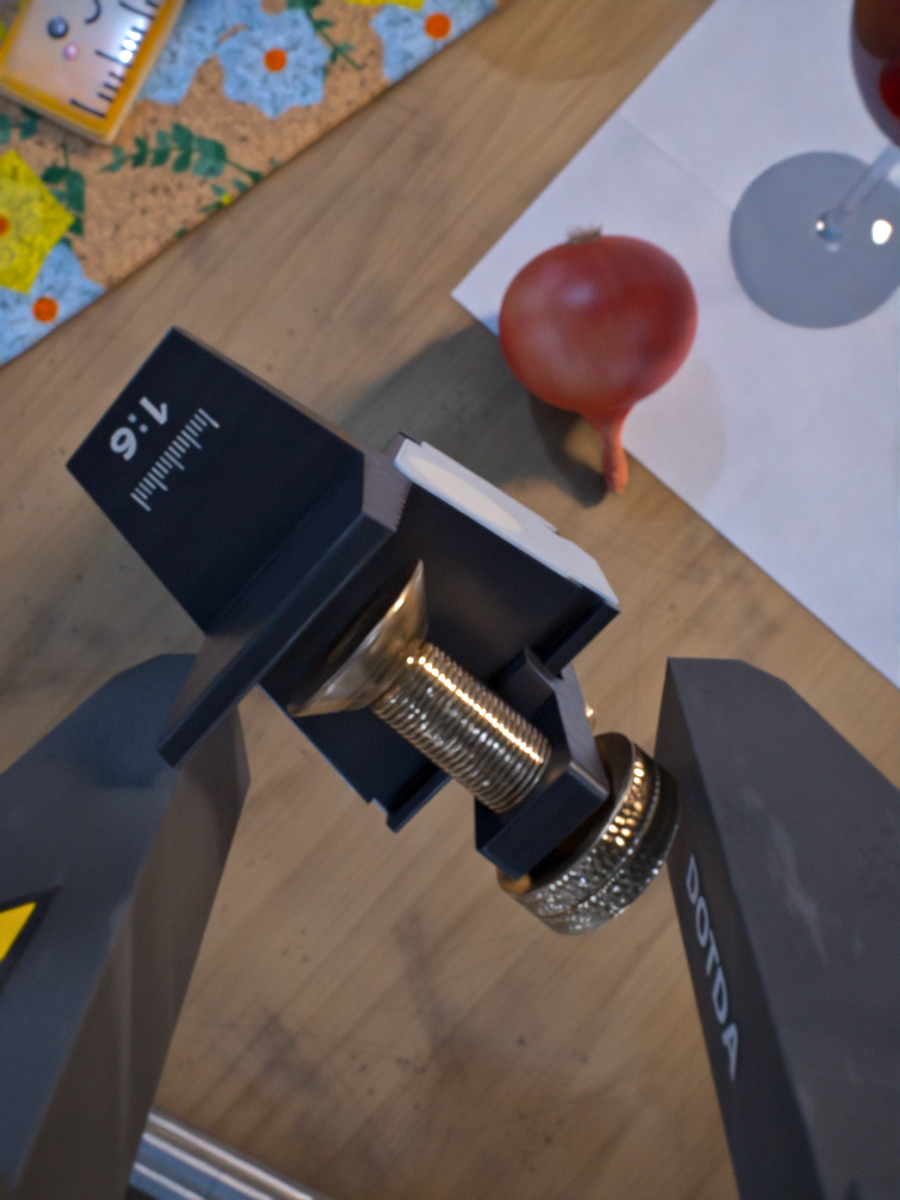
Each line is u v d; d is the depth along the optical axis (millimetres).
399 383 391
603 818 111
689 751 115
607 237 334
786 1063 79
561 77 393
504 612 135
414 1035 380
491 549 132
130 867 98
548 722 124
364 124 397
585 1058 375
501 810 116
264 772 388
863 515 378
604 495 385
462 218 393
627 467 385
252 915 386
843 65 386
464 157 394
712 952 102
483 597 134
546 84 393
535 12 395
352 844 384
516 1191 375
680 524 382
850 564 377
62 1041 82
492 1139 376
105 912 94
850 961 87
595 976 377
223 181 395
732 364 383
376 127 397
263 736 388
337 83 394
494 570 133
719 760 111
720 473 382
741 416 382
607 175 389
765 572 379
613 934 377
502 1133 376
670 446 383
